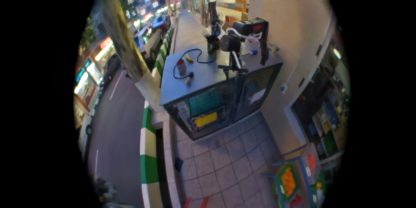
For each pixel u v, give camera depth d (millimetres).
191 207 829
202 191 981
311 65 439
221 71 684
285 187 503
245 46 915
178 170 1147
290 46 659
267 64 722
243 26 292
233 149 1310
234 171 1121
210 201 890
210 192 970
